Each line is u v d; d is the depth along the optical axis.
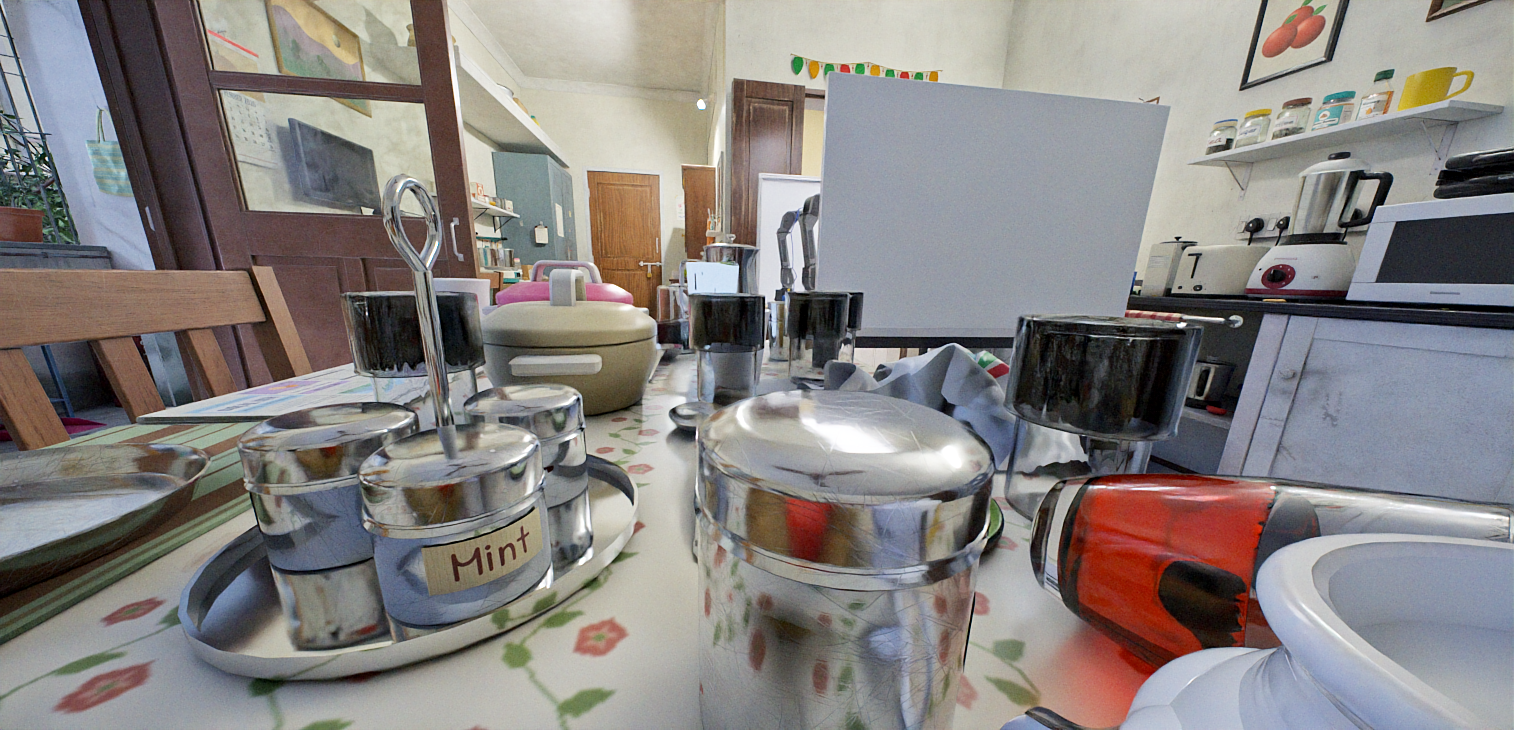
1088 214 1.415
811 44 2.836
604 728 0.135
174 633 0.166
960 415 0.328
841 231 1.309
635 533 0.237
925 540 0.092
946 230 1.357
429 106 1.617
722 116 3.068
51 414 0.470
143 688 0.144
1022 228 1.393
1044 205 1.386
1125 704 0.147
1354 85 1.468
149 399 0.551
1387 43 1.398
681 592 0.194
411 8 1.546
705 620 0.122
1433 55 1.313
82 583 0.186
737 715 0.113
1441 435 1.043
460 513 0.161
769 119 2.777
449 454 0.166
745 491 0.097
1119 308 1.515
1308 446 1.267
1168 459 2.053
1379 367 1.135
